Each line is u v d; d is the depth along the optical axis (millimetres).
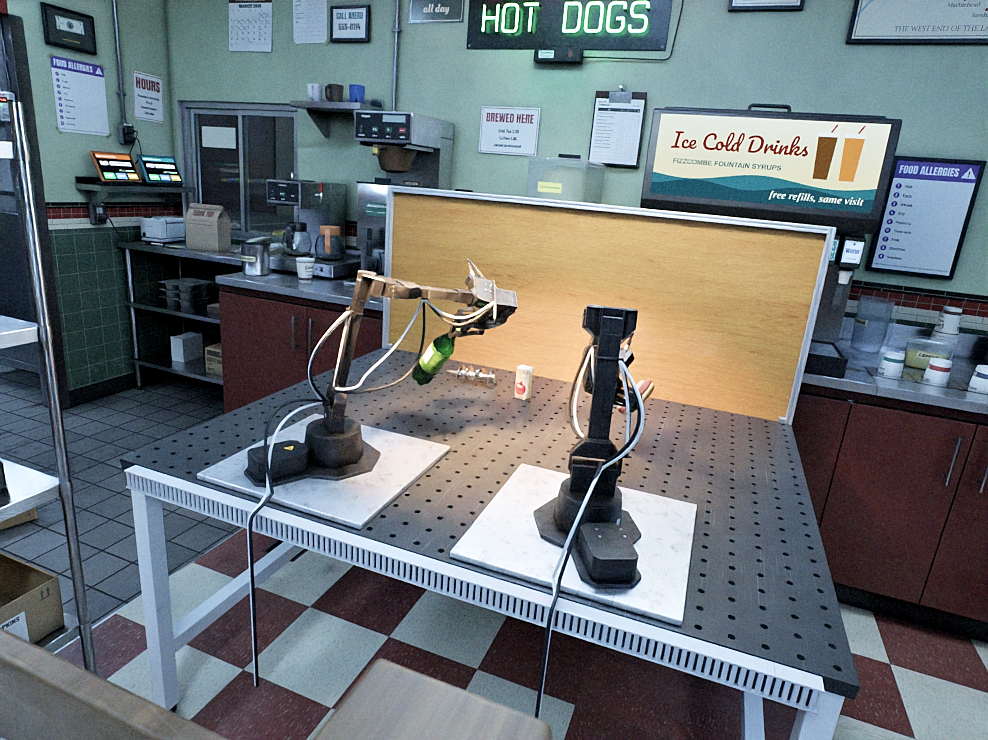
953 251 2392
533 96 2867
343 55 3171
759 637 964
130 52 3361
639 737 1624
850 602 2236
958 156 2329
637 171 2776
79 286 3324
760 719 1442
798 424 2084
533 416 1819
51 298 3191
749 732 1404
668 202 2120
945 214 2373
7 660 345
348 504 1232
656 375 2052
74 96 3121
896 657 1993
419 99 3076
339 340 2707
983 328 2427
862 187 1899
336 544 1144
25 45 2871
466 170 3074
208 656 1773
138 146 3506
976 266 2389
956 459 1932
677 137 2069
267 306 2812
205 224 3316
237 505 1223
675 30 2584
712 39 2541
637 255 1982
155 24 3469
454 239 2200
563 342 2143
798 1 2390
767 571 1141
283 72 3325
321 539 1155
